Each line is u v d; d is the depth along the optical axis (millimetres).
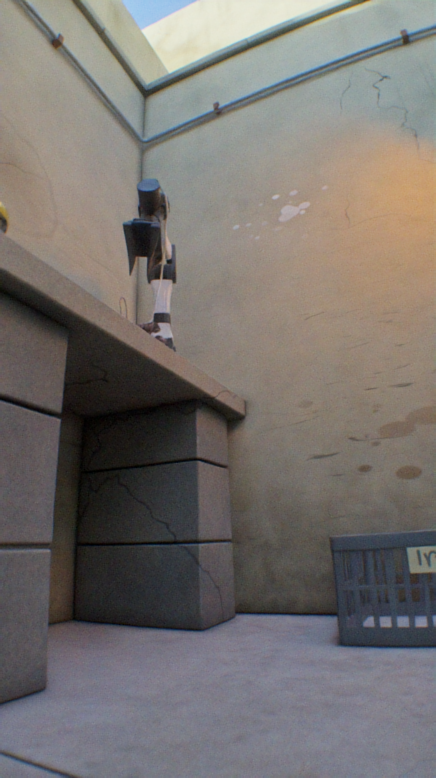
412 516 1093
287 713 481
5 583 554
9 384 626
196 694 561
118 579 1114
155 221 1110
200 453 1135
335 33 1724
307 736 414
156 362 939
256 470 1312
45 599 607
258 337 1446
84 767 356
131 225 1056
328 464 1226
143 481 1169
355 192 1450
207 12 4260
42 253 1301
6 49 1276
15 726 441
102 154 1703
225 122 1833
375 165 1447
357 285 1348
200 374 1127
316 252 1447
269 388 1374
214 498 1161
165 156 1934
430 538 765
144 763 368
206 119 1893
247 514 1284
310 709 488
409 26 1566
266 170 1650
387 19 1626
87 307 757
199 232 1703
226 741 413
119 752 390
